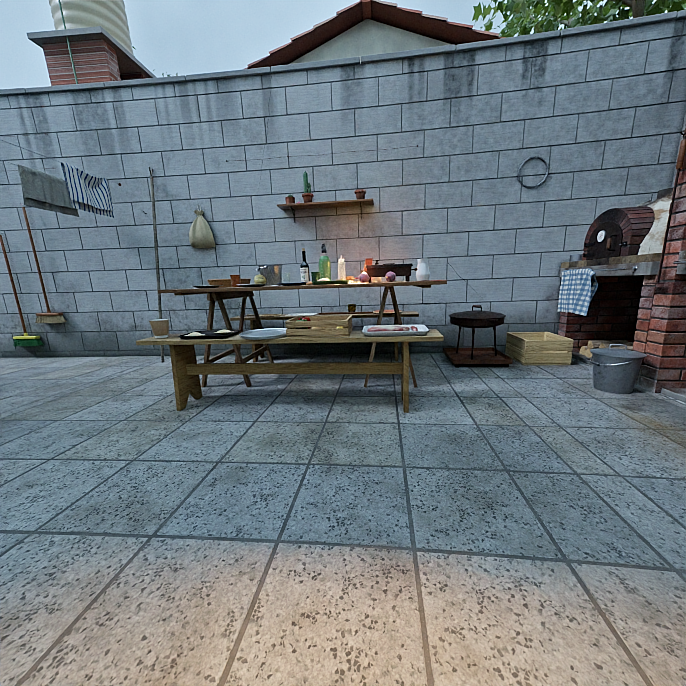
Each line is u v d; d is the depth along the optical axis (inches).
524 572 32.50
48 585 33.40
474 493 44.20
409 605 29.52
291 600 30.38
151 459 56.00
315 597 30.55
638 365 76.39
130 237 130.62
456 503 42.39
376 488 45.84
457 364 105.57
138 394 90.42
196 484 48.42
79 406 83.05
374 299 125.15
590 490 44.34
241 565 34.31
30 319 143.03
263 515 41.45
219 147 120.05
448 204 115.47
